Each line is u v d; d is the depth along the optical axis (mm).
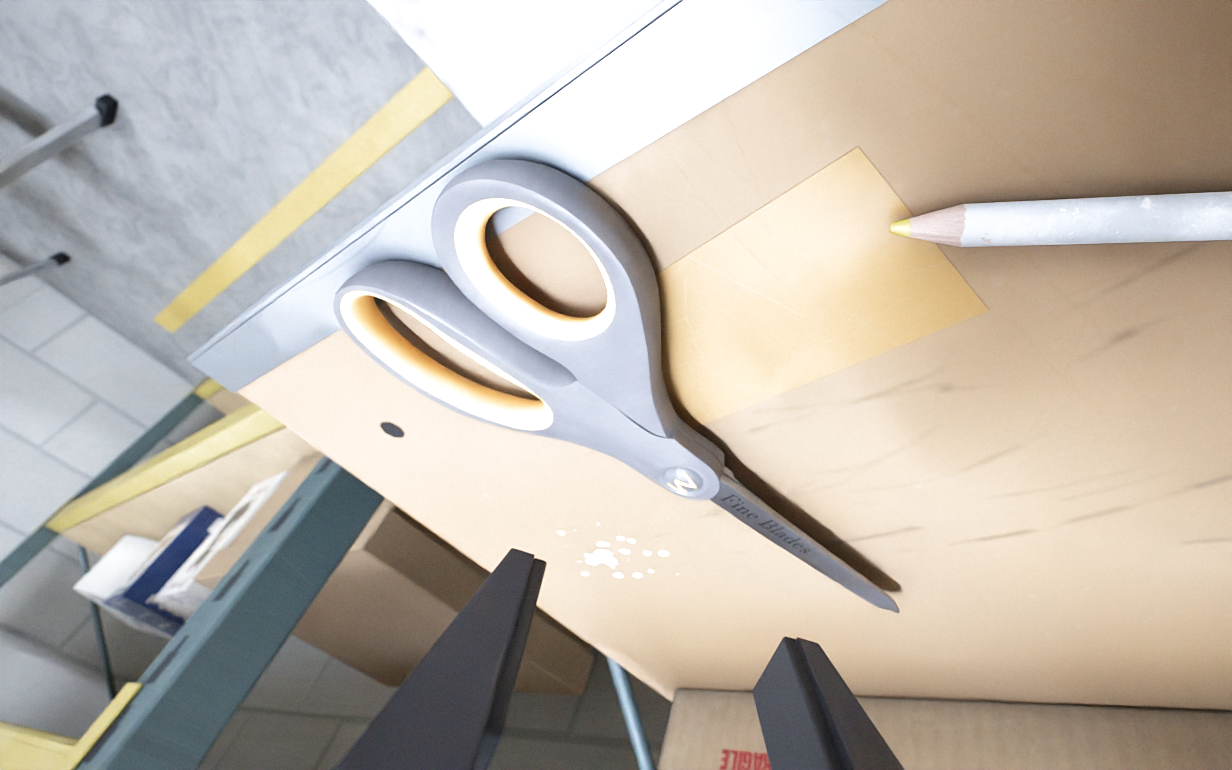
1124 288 125
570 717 927
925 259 131
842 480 189
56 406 1790
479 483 247
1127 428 148
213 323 1788
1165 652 209
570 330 158
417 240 164
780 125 119
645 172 134
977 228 115
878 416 166
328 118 1199
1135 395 141
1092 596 197
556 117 130
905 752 268
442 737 56
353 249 172
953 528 191
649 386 162
